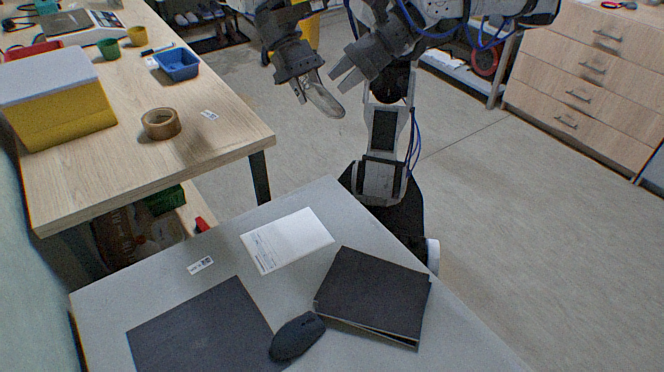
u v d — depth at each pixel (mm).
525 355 1551
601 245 1939
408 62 1305
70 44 1511
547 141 2537
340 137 2557
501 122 2685
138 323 877
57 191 974
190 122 1185
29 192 971
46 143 1084
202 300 917
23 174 1018
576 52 2200
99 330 864
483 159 2405
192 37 3642
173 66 1428
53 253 1050
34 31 1665
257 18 840
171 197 1777
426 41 1203
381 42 815
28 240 898
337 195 1165
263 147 1150
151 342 845
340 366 812
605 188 2228
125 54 1506
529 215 2080
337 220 1096
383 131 1415
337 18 3966
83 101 1081
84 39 1529
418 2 790
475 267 1847
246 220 1095
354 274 938
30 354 636
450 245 1938
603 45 2072
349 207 1131
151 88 1326
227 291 934
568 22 2170
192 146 1102
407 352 833
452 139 2547
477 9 794
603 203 2144
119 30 1581
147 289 938
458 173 2314
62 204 942
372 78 824
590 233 1994
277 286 946
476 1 777
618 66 2053
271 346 819
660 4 2094
